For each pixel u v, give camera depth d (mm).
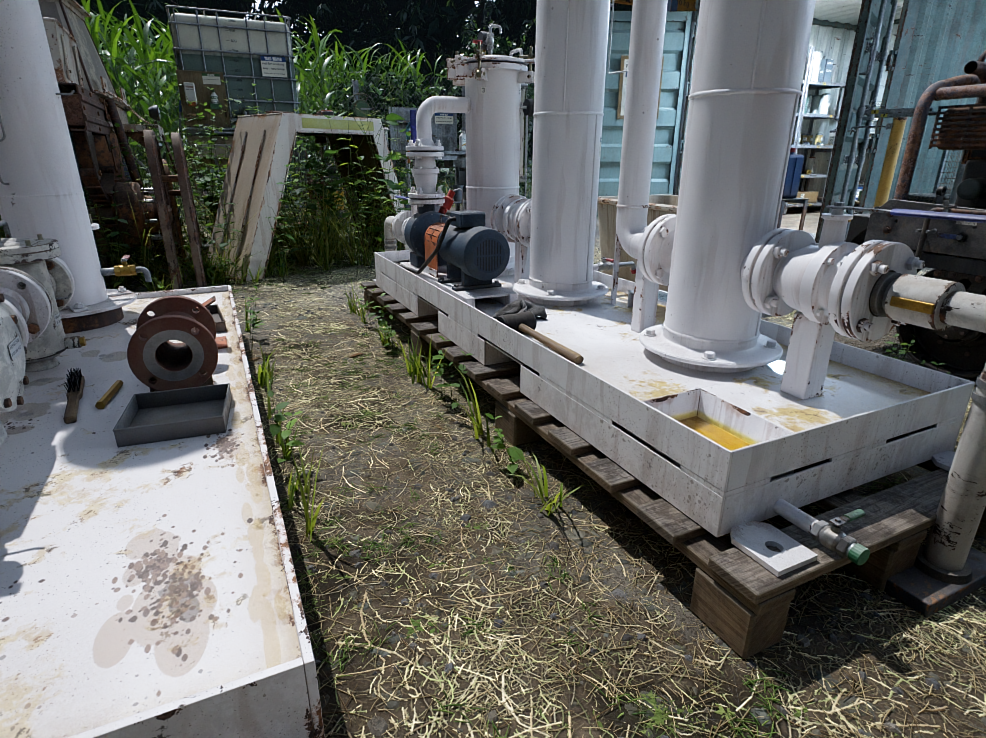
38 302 1383
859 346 2338
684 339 1402
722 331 1352
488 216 2396
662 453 1114
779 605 871
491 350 1741
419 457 1487
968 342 1962
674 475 1032
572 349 1538
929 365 2088
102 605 739
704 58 1221
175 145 3116
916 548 1033
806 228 6138
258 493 984
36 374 1516
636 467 1131
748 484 953
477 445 1549
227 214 3748
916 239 2020
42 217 1769
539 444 1555
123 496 975
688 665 881
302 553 1127
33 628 703
